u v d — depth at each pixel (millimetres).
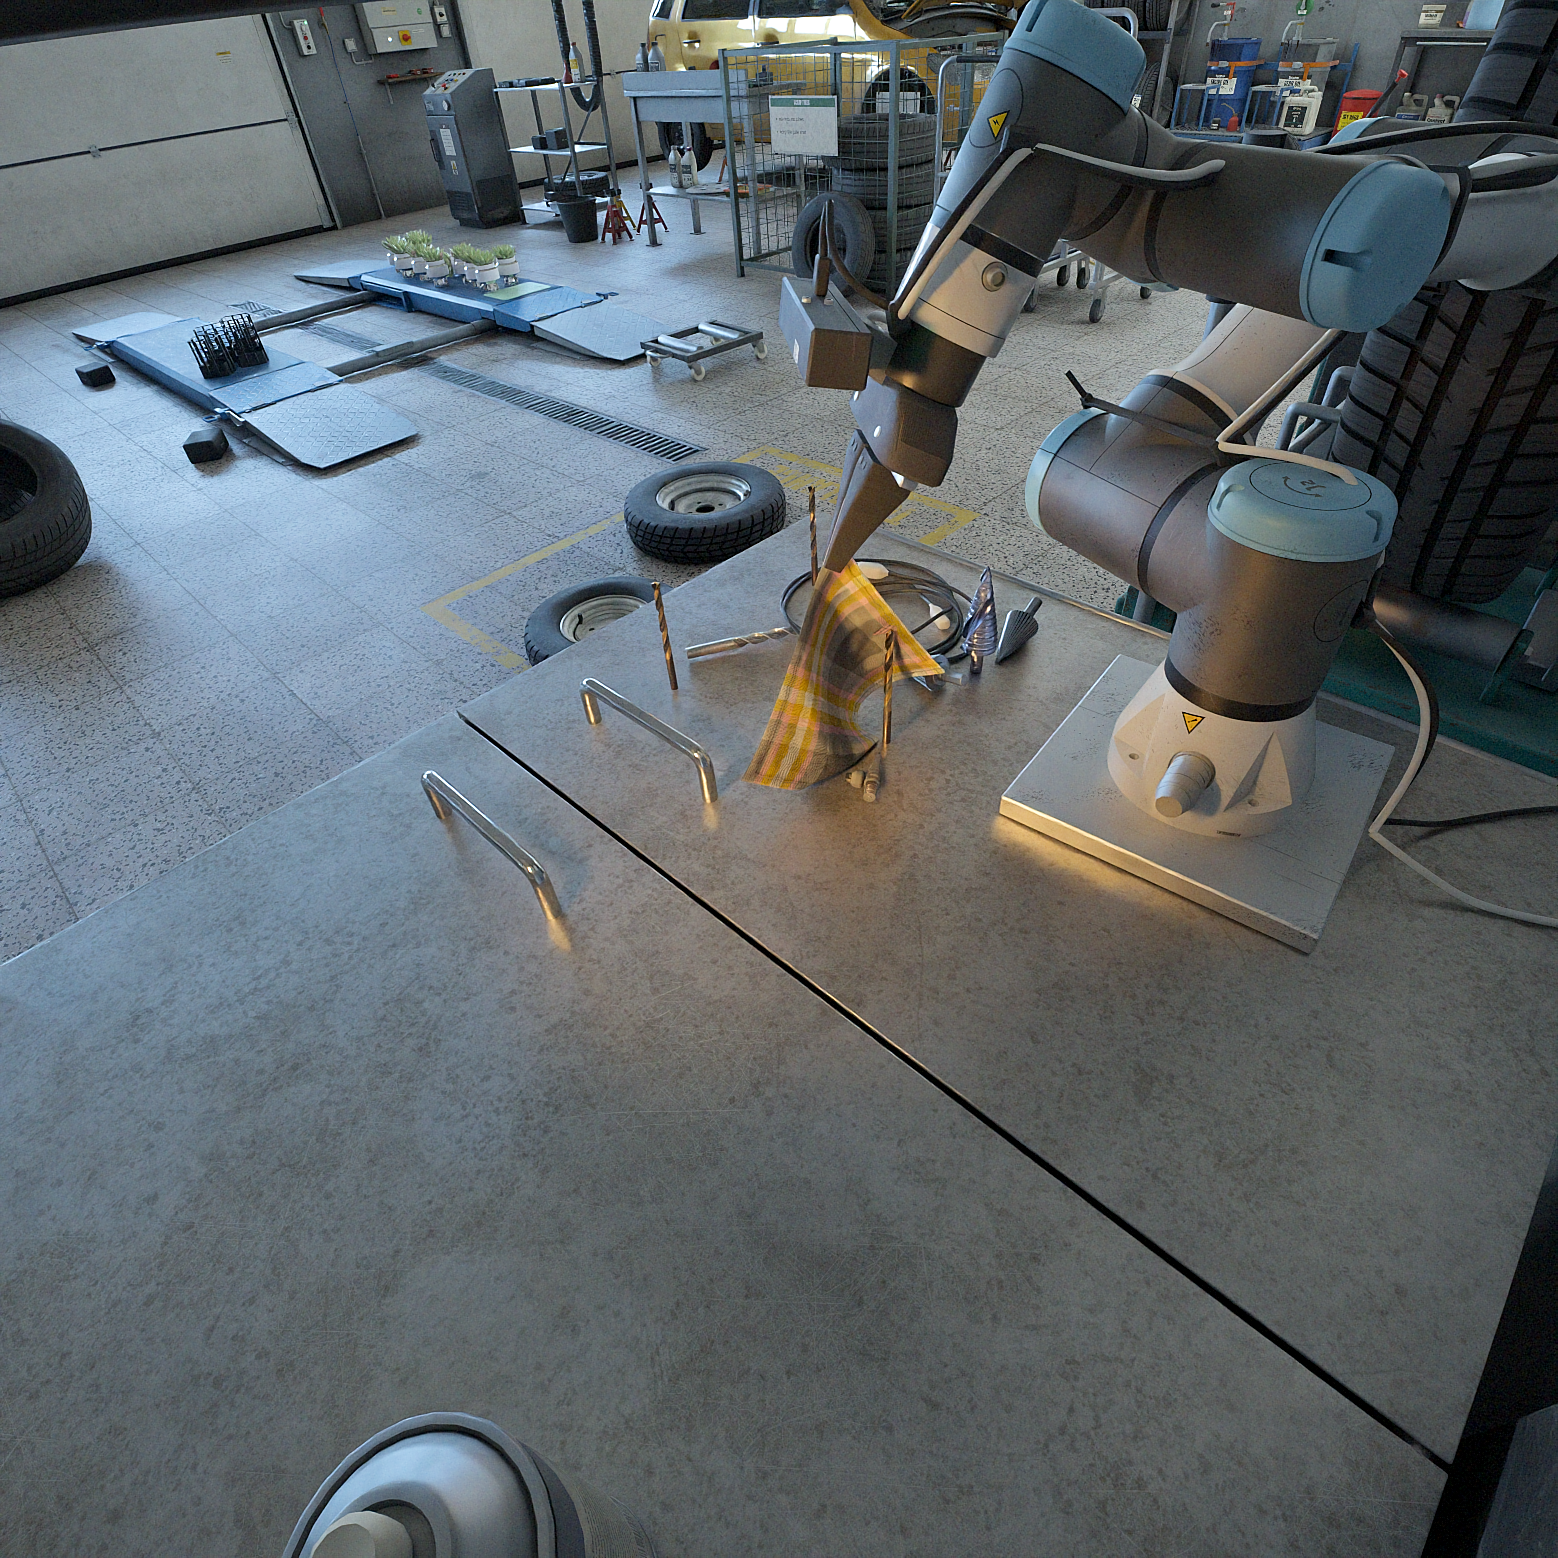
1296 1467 321
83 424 3764
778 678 718
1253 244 367
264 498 2983
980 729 654
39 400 4105
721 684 716
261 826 623
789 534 905
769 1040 472
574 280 5120
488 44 7353
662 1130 438
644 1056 469
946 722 663
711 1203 409
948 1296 374
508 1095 457
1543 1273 618
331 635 2270
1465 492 641
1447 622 802
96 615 2442
